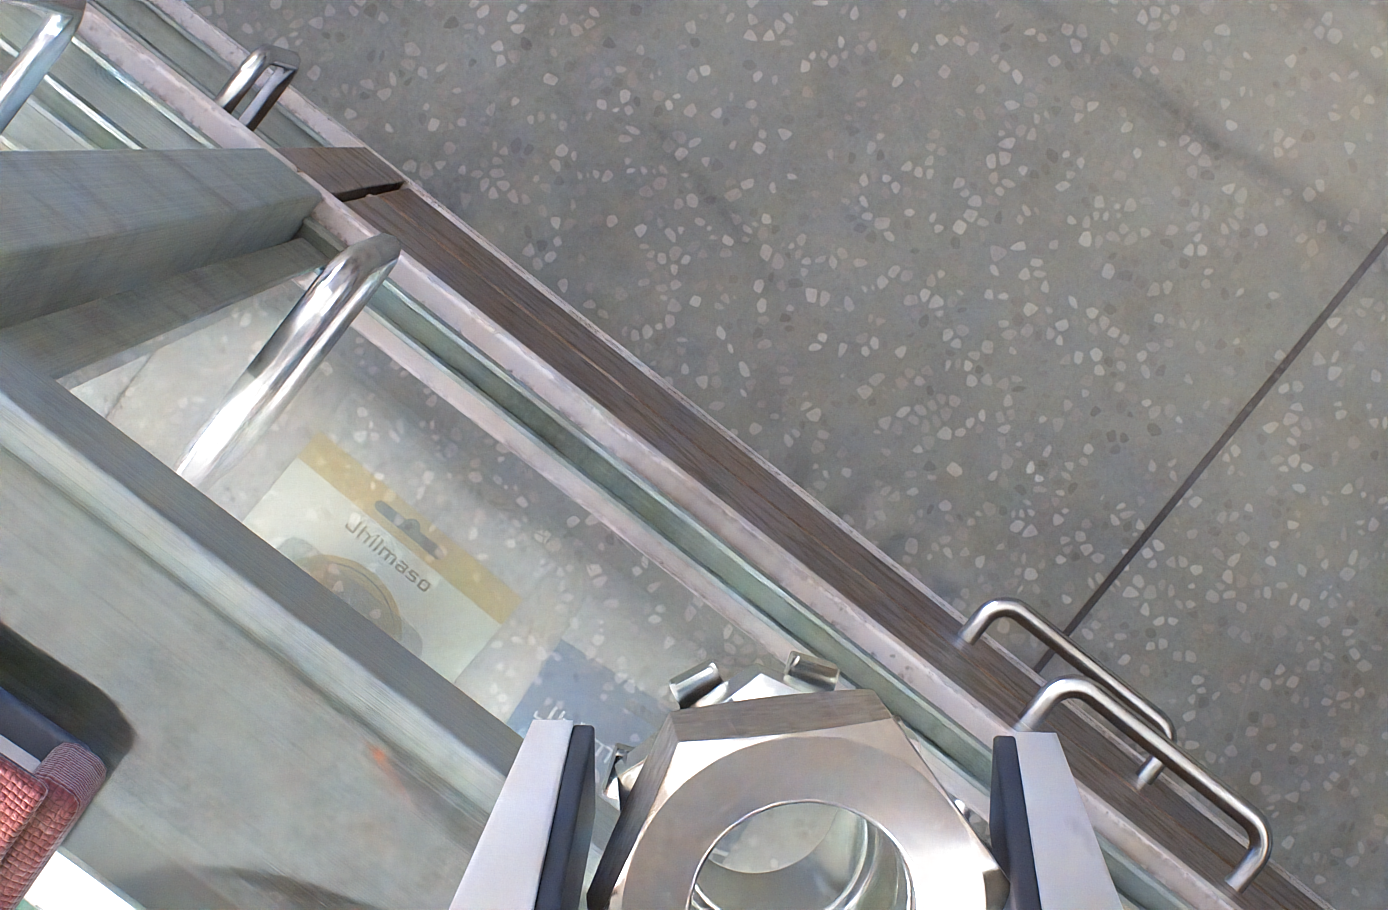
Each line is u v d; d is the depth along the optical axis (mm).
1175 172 1208
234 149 711
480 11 1187
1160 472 1227
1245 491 1229
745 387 1214
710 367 1212
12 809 270
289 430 788
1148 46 1200
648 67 1193
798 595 801
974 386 1218
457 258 962
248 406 787
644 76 1193
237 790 303
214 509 319
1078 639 1236
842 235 1206
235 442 788
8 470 297
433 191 1197
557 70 1192
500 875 197
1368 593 1238
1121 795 923
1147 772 1066
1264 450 1227
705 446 990
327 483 788
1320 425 1226
